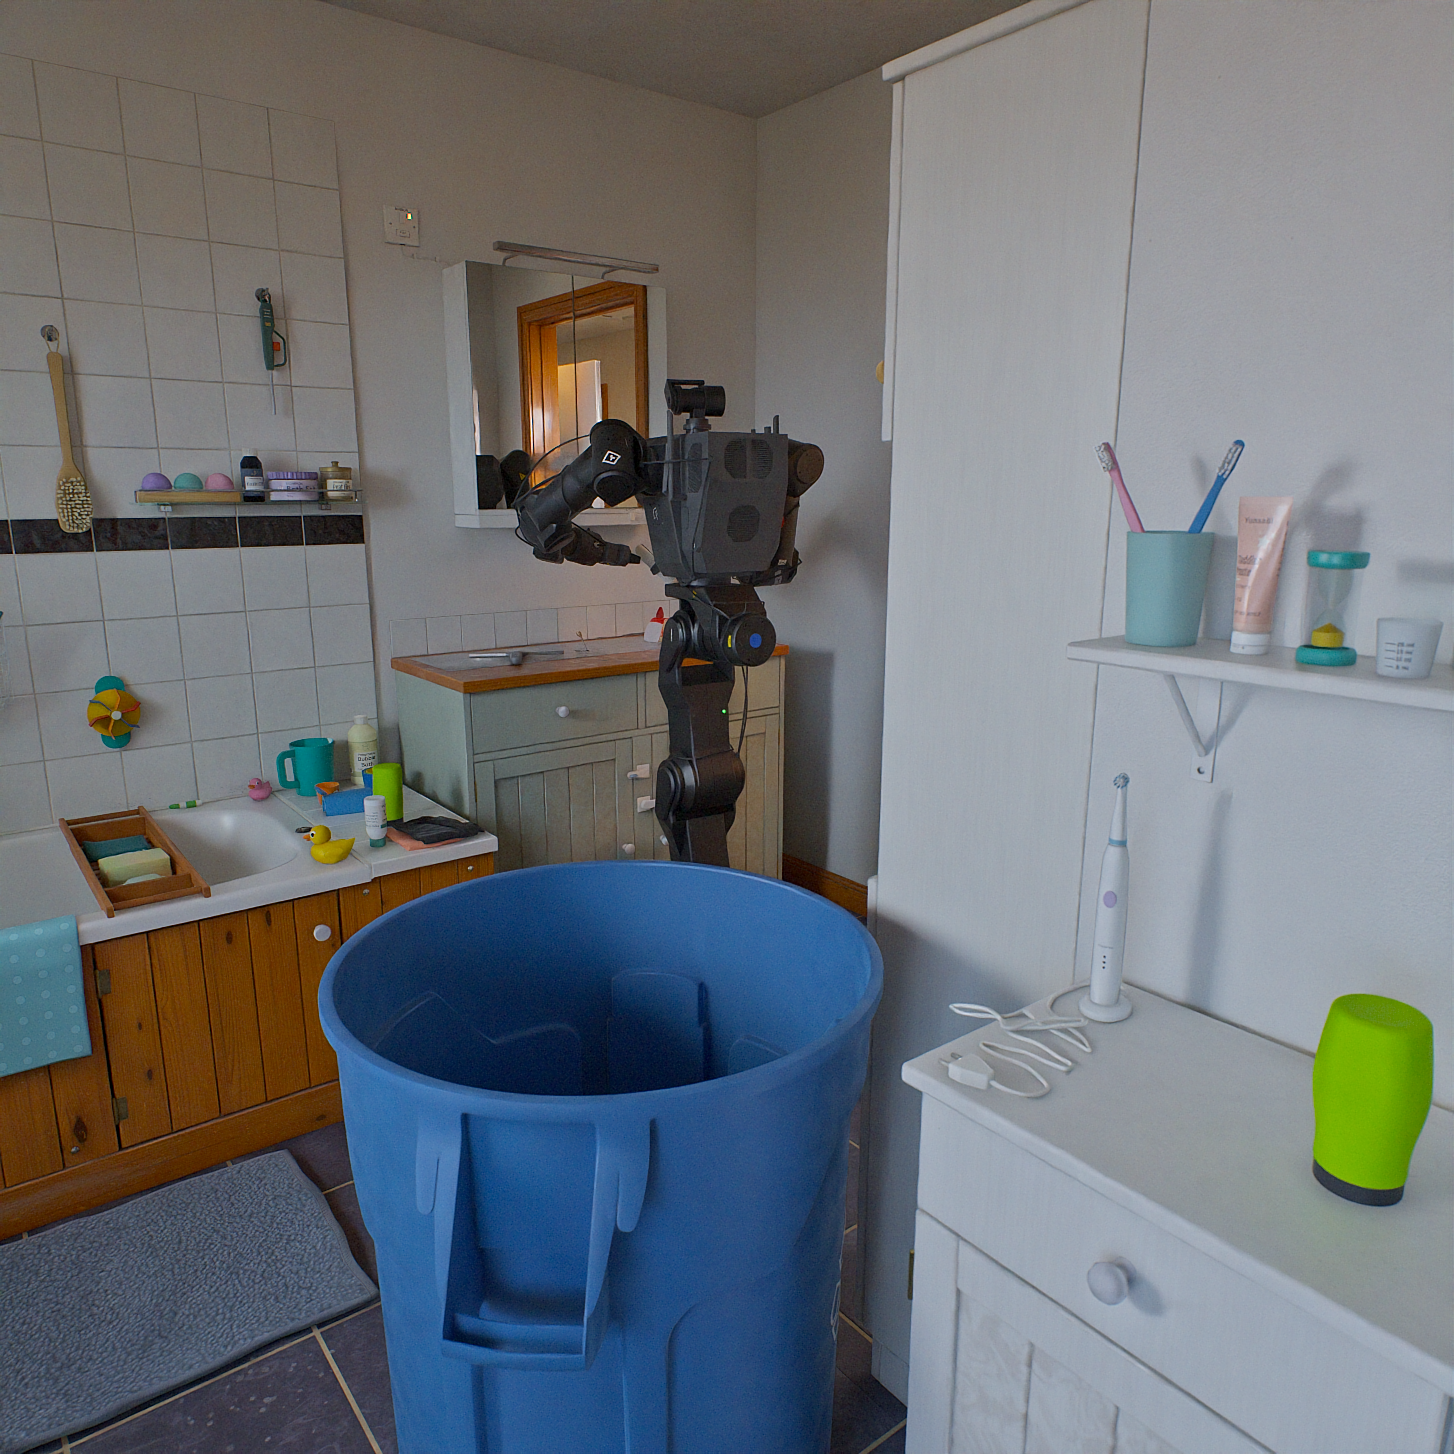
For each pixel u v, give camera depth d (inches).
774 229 127.99
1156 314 39.21
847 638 127.53
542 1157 37.01
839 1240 47.24
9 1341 64.75
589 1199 37.38
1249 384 36.92
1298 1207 29.62
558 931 59.27
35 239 87.09
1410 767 34.53
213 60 92.86
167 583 97.40
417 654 113.21
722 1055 60.18
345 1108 43.16
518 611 119.58
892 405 51.49
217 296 95.81
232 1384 62.27
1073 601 44.97
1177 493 39.50
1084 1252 32.49
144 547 95.73
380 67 101.21
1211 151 36.87
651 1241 38.14
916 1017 55.82
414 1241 40.13
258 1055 83.12
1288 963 38.58
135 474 94.34
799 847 139.97
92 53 87.60
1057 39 42.11
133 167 90.28
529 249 104.74
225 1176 79.78
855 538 124.23
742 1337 41.66
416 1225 39.82
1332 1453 27.09
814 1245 43.99
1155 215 38.74
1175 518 39.69
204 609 99.67
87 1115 76.30
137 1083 78.00
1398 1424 25.68
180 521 97.19
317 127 98.38
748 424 134.95
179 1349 63.95
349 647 108.58
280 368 100.04
